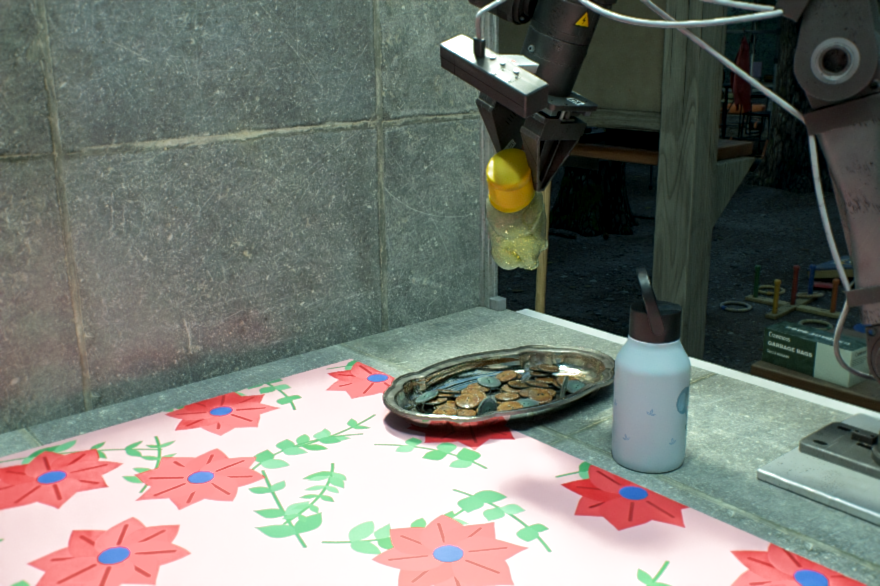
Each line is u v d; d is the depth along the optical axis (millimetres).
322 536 757
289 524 776
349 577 699
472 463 882
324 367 1142
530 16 902
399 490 832
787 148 7158
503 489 831
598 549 732
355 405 1024
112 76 964
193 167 1044
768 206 6509
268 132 1098
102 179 979
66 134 946
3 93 899
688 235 2140
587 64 2314
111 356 1026
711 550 729
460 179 1314
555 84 890
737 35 22909
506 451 906
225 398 1049
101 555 733
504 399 1014
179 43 1004
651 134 2330
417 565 714
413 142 1245
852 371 838
